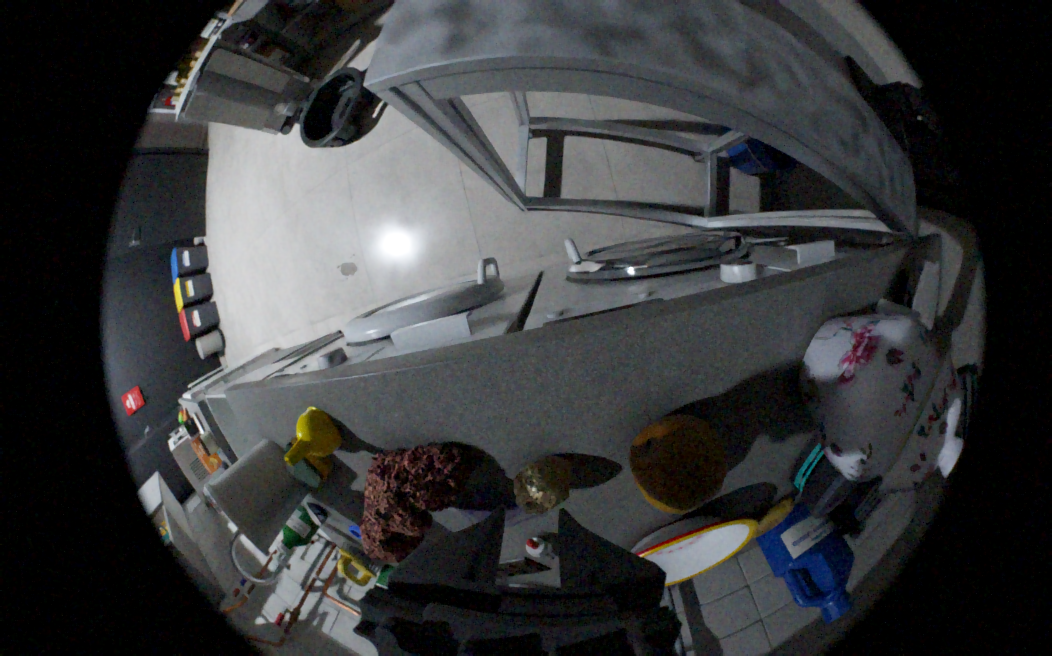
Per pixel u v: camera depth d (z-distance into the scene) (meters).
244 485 0.145
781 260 0.324
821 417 0.126
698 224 0.842
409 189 0.977
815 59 0.070
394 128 0.895
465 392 0.188
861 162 0.097
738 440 0.196
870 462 0.060
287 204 0.986
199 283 0.982
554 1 0.094
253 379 0.417
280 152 0.888
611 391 0.182
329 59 0.720
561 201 0.850
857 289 0.147
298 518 0.274
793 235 0.840
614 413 0.187
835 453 0.098
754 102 0.106
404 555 0.205
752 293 0.160
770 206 0.910
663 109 0.837
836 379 0.115
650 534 0.232
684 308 0.169
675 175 0.919
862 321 0.108
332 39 0.654
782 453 0.204
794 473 0.205
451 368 0.183
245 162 0.876
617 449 0.198
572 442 0.197
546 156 0.930
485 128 0.901
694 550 0.245
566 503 0.221
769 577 0.206
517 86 0.153
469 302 0.507
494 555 0.079
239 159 0.860
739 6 0.071
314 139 0.830
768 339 0.167
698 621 0.197
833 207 0.562
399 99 0.149
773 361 0.172
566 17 0.100
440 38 0.105
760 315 0.162
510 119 0.888
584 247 1.023
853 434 0.082
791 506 0.208
